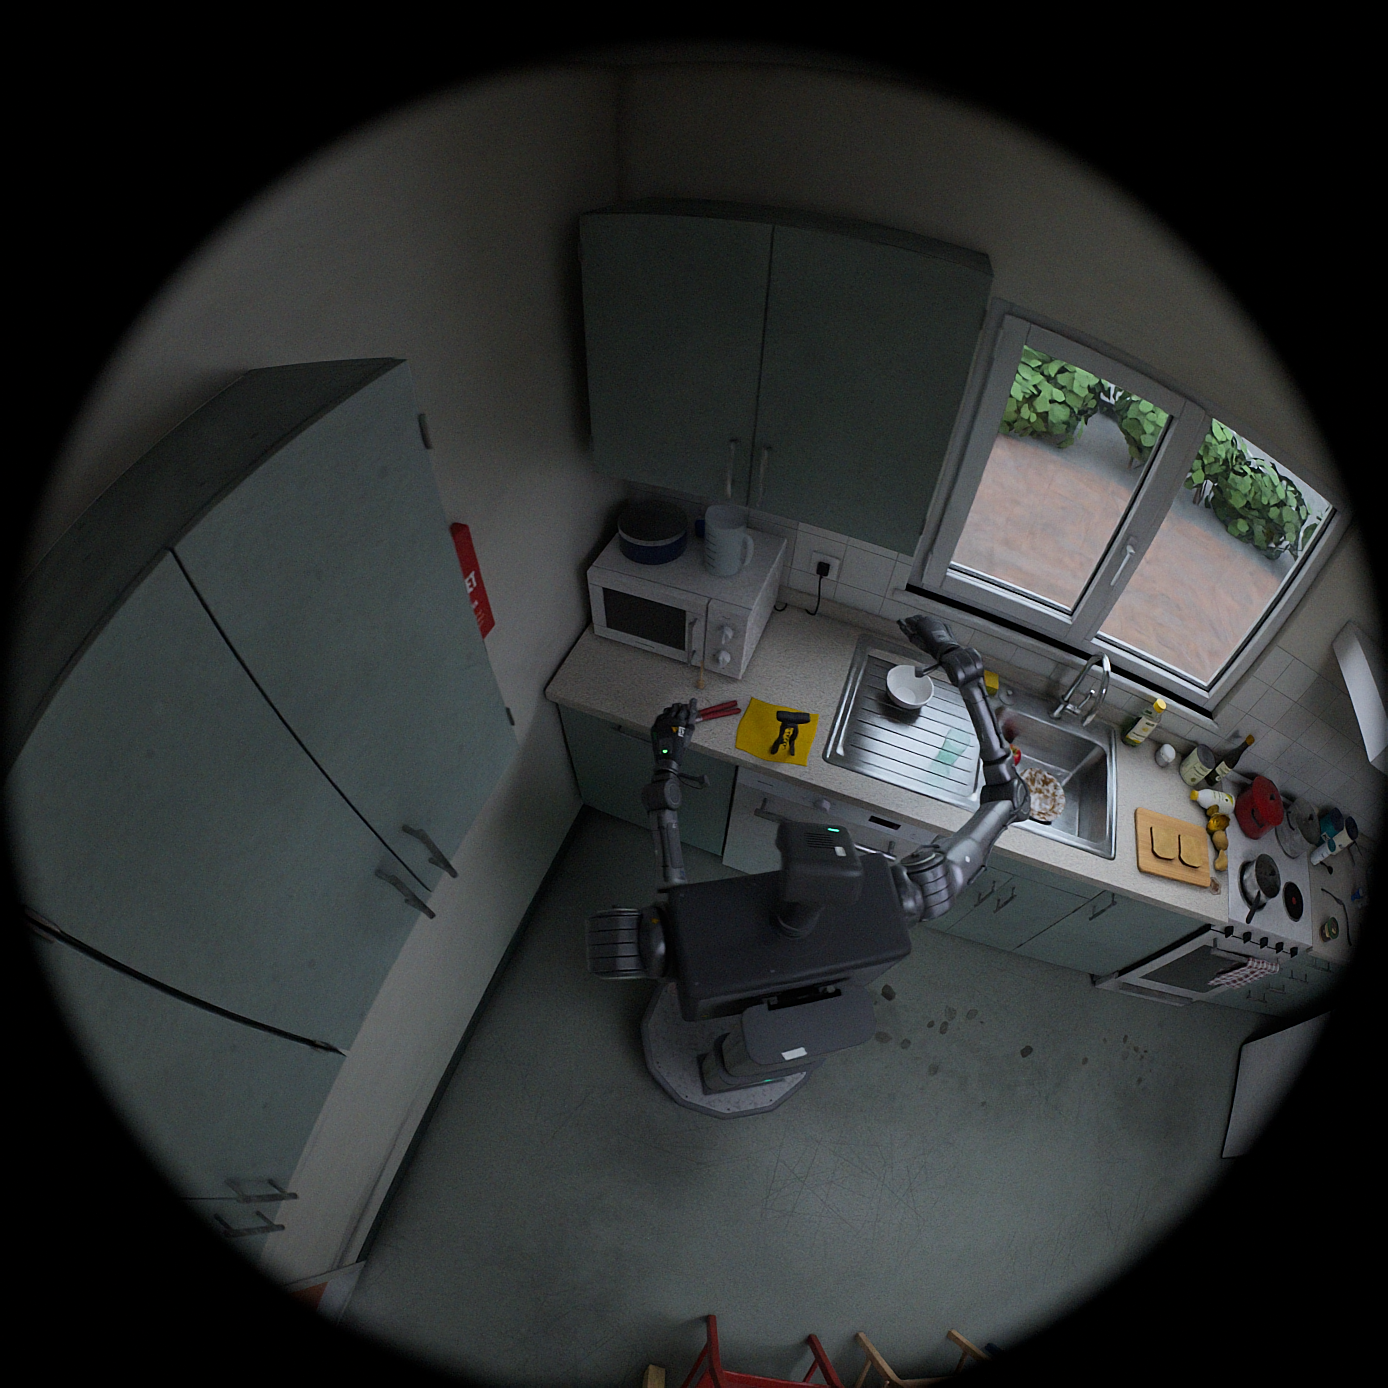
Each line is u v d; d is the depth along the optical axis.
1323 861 1.433
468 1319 1.326
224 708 0.430
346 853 0.664
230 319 0.464
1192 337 0.800
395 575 0.608
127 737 0.327
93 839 0.302
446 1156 1.732
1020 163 0.693
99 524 0.361
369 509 0.530
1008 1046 2.005
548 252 0.980
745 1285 1.500
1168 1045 1.911
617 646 1.866
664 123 0.874
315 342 0.618
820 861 0.730
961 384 0.938
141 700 0.335
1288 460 0.867
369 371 0.468
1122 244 0.728
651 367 1.152
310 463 0.432
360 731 0.635
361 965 0.743
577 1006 2.112
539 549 1.495
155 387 0.413
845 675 1.830
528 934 2.259
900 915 0.926
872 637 1.916
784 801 1.805
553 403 1.279
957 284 0.783
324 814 0.607
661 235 0.890
